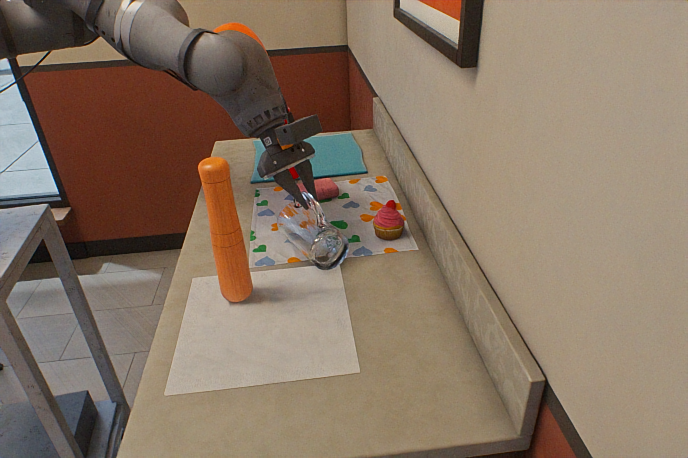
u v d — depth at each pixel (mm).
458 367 723
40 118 2309
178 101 2337
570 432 532
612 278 432
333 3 2194
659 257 371
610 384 450
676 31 335
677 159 344
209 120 2399
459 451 622
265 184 1275
